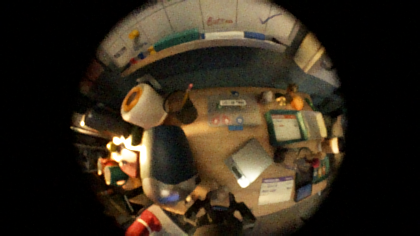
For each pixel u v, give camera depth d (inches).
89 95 7.72
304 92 10.15
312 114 8.31
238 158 8.06
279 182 6.87
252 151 8.08
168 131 6.16
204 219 3.40
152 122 8.86
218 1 2.05
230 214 3.61
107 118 7.35
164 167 4.55
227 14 2.98
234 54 7.00
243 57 7.21
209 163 8.95
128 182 8.90
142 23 2.61
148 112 7.56
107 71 5.64
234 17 3.14
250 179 7.17
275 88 11.32
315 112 7.50
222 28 4.17
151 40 4.39
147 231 7.15
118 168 7.92
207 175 8.54
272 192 6.63
